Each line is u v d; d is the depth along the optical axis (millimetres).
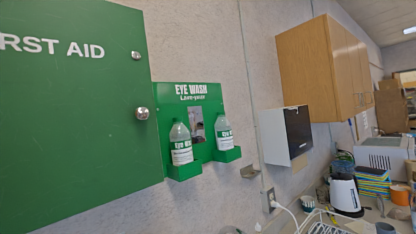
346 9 2726
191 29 754
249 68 970
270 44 1170
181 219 639
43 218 309
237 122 885
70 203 334
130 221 531
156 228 579
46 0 341
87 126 363
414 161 1240
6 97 295
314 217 1079
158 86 618
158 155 453
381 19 3278
